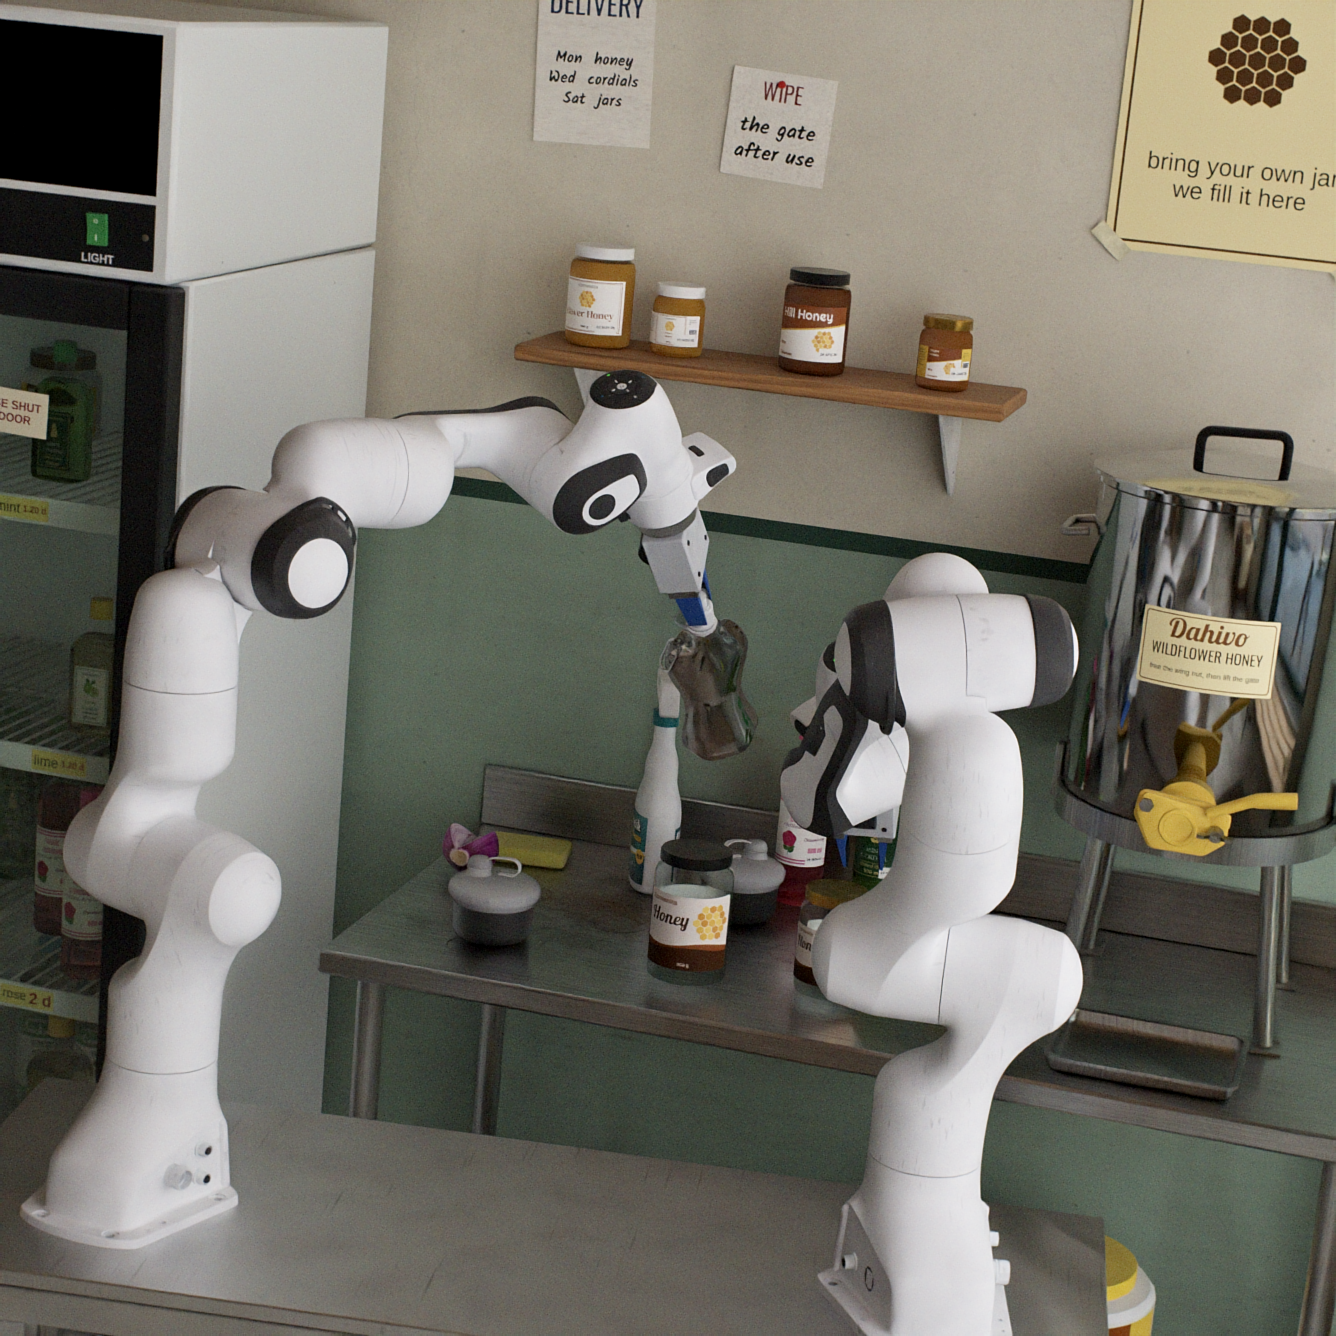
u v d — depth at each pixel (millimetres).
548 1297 2746
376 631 3805
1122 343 3458
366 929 3367
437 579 3766
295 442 2807
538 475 3030
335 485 2801
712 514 3643
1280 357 3410
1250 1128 3028
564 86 3580
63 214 3118
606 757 3751
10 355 3781
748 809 3698
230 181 3212
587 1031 3839
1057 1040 3169
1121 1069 3088
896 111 3476
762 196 3543
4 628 3867
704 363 3467
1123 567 3178
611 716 3737
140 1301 2695
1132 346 3455
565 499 3010
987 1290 2718
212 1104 2875
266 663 3517
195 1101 2852
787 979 3326
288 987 3749
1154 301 3437
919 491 3564
